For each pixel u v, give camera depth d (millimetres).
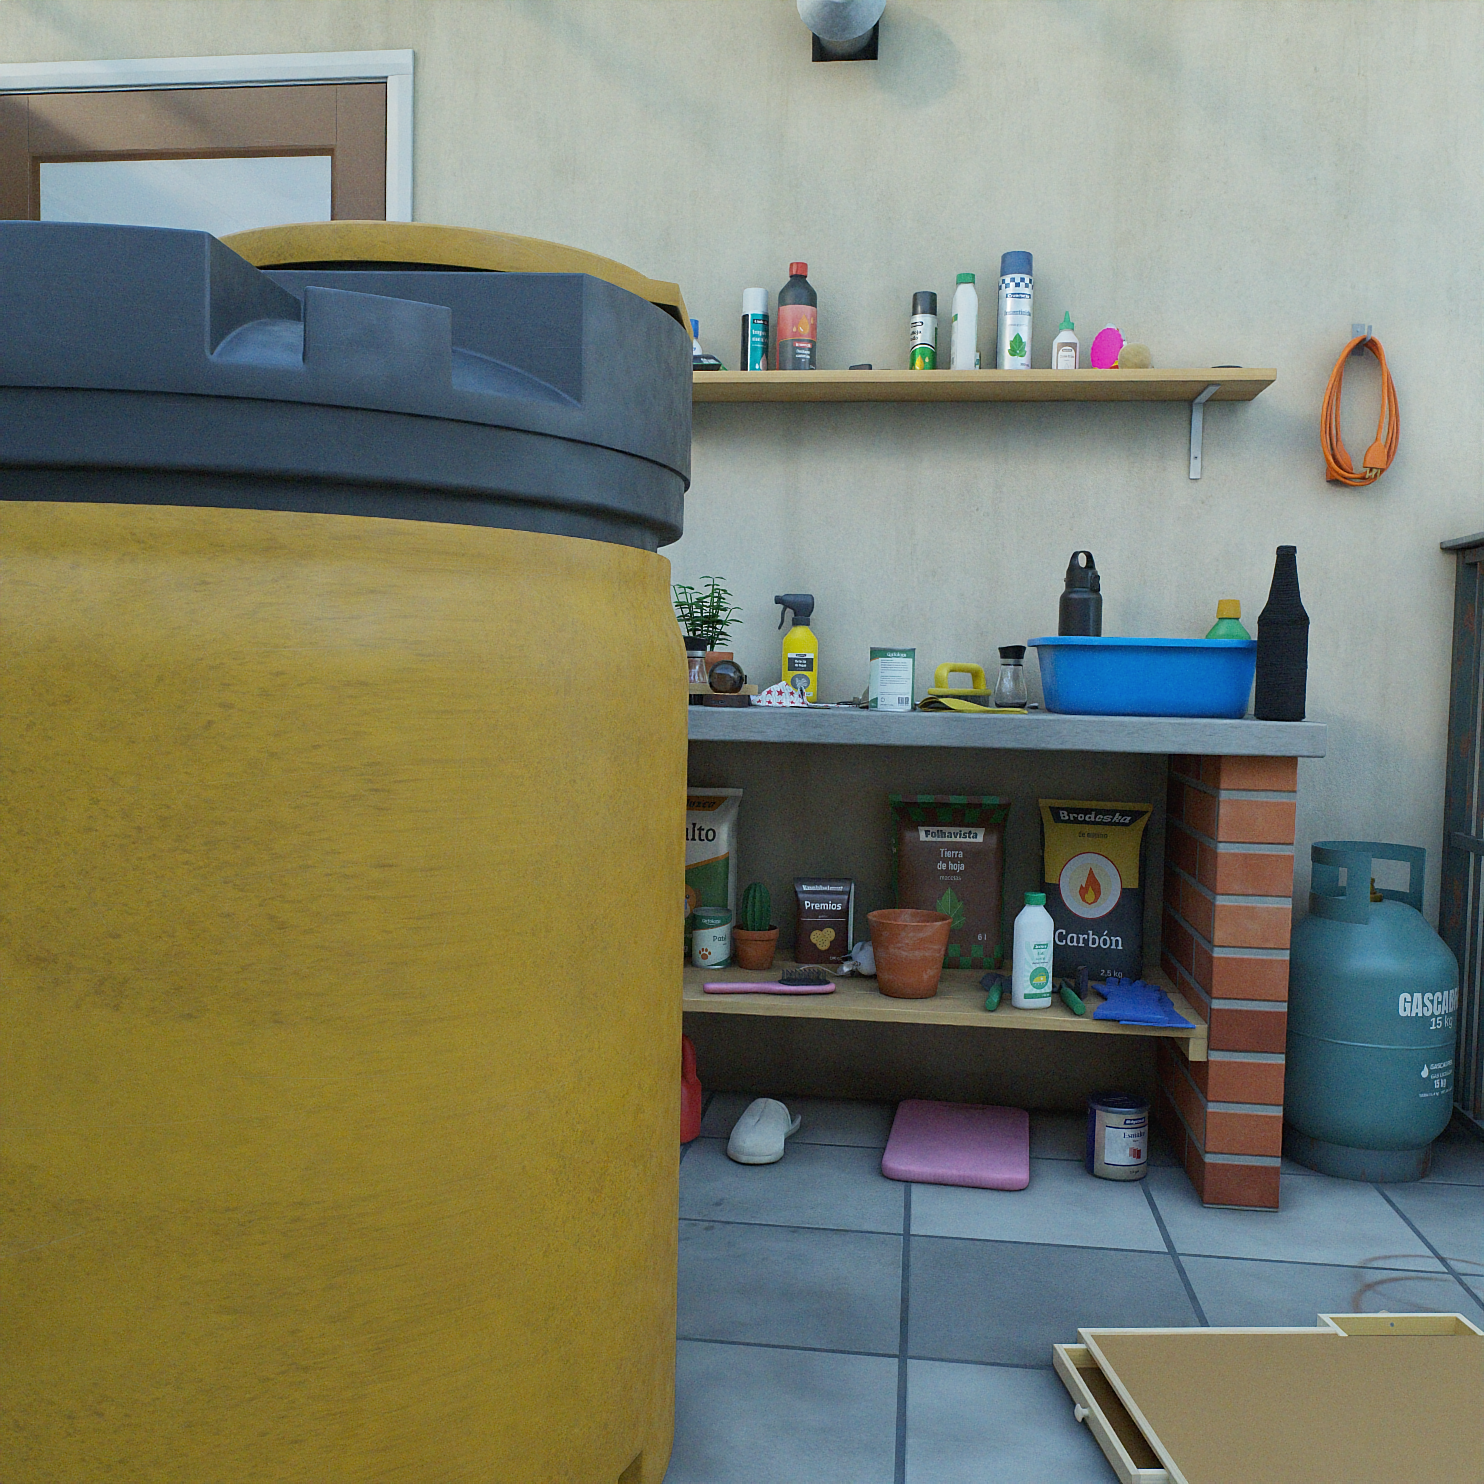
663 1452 1522
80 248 1069
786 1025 2938
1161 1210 2343
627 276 1394
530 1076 1263
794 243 2854
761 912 2707
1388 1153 2488
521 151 2915
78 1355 1112
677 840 1497
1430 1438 1587
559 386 1276
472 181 2931
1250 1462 1531
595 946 1323
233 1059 1122
